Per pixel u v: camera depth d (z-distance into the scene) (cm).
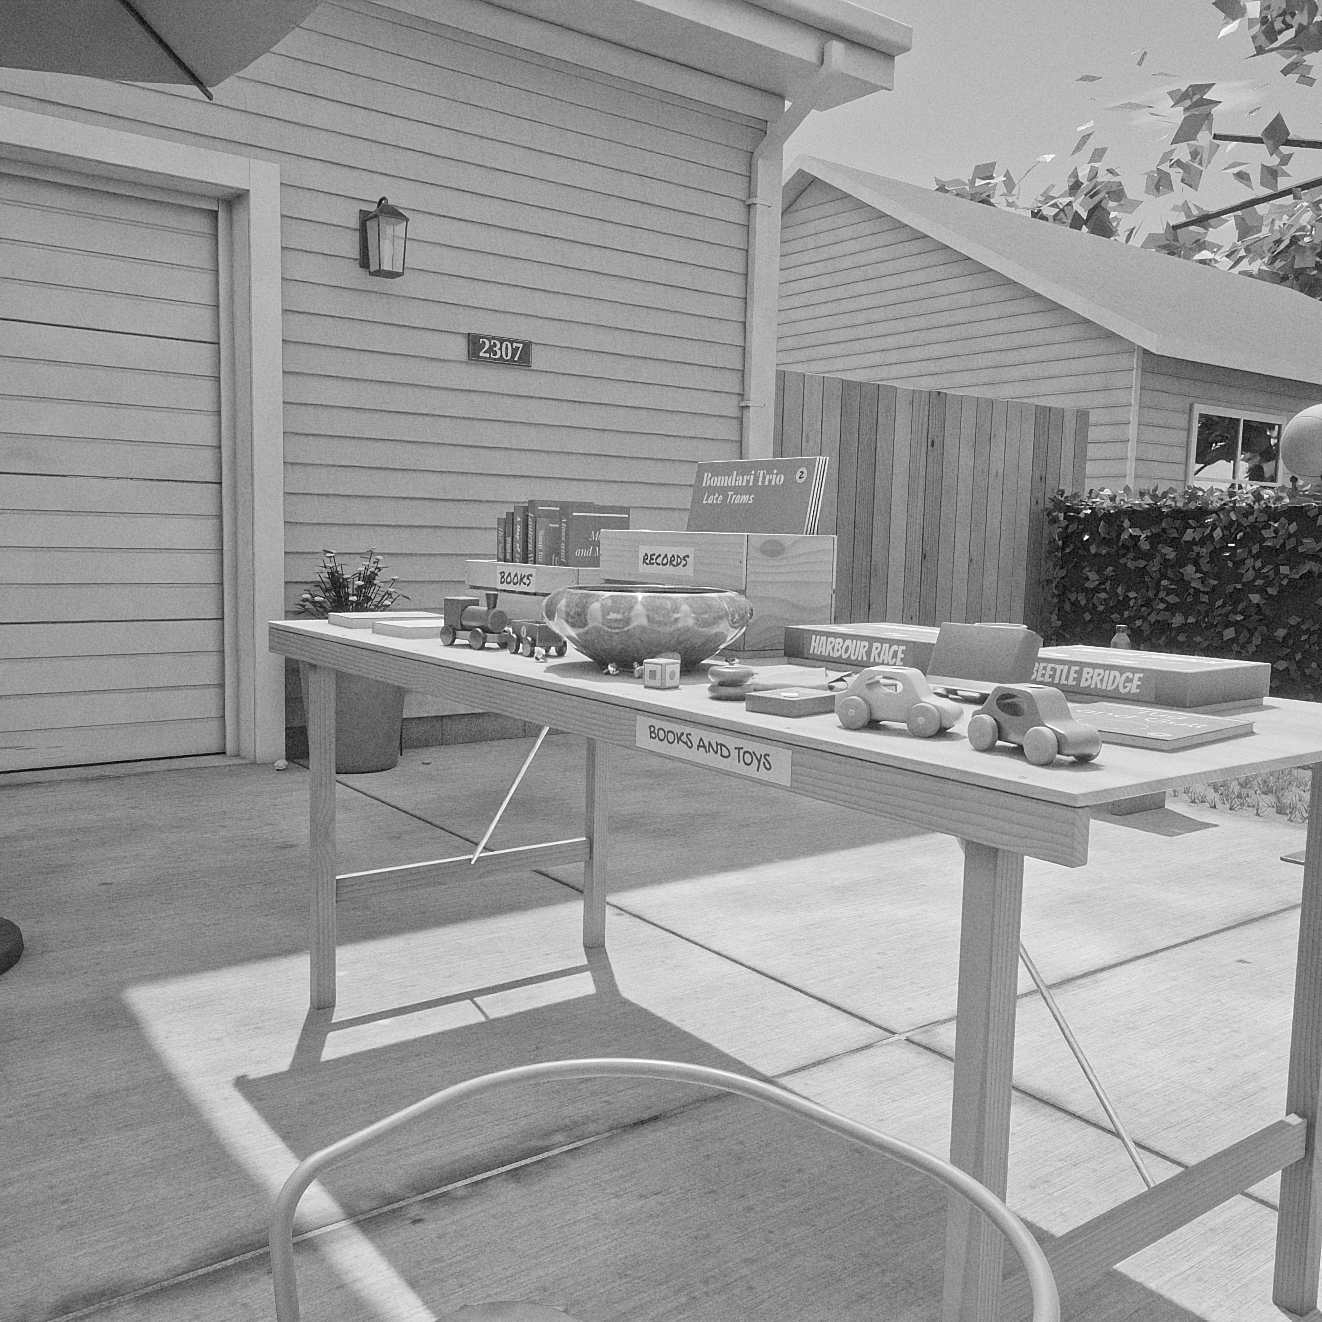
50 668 449.4
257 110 451.6
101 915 289.6
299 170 463.5
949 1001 249.0
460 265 506.5
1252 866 360.7
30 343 435.3
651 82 551.9
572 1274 155.0
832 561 197.9
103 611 458.3
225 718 485.5
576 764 488.6
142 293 455.6
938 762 105.8
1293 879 347.9
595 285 546.7
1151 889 333.7
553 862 266.8
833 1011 242.1
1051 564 807.2
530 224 523.7
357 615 230.4
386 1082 206.6
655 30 523.9
